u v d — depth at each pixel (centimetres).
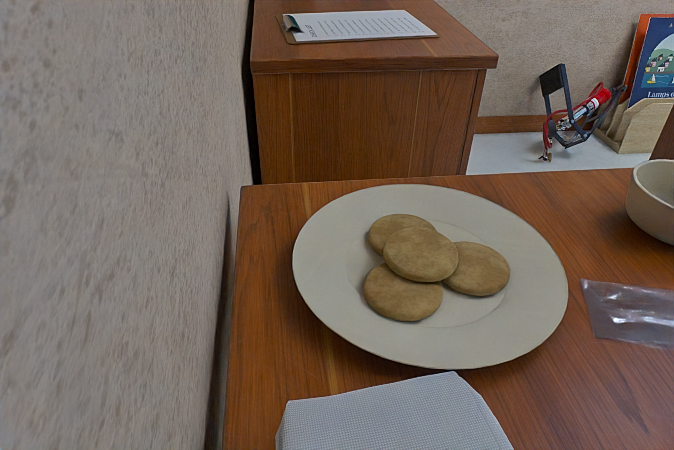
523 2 222.6
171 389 26.1
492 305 42.0
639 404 35.1
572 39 236.0
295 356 38.0
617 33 236.8
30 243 12.5
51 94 14.2
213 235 44.5
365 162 104.6
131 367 19.9
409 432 26.3
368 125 99.4
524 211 54.5
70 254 14.9
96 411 16.1
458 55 91.8
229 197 59.2
